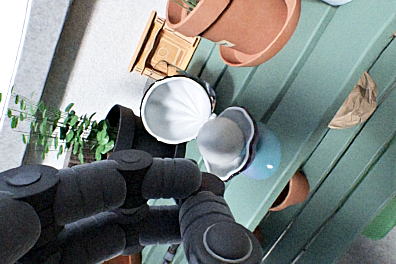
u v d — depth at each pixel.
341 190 0.509
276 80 0.273
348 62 0.209
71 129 0.346
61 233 0.098
